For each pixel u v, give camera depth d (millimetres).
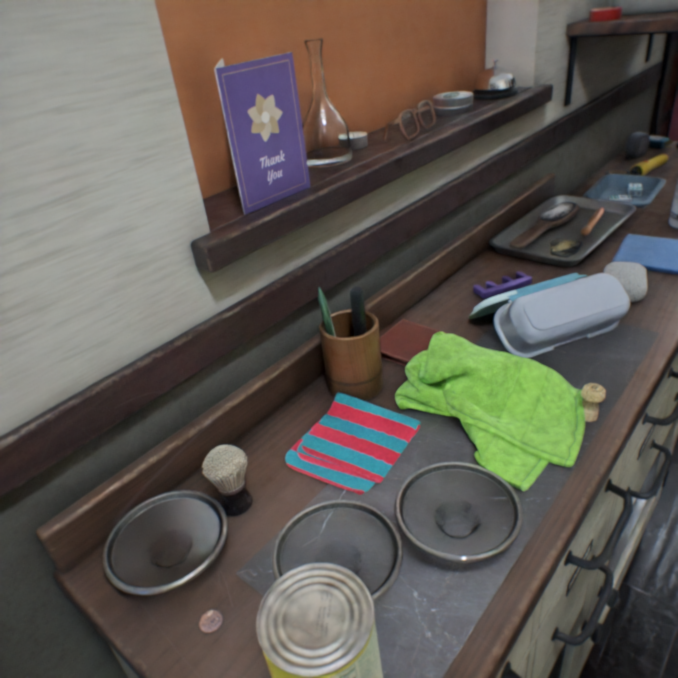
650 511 1326
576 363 723
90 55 455
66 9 433
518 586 474
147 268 549
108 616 492
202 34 635
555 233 1069
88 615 500
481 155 1001
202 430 618
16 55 416
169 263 566
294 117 638
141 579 521
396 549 481
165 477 595
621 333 769
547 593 589
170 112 522
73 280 496
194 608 490
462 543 491
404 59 921
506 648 440
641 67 1566
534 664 650
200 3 622
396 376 743
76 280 498
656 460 1348
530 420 626
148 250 544
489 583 478
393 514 551
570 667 945
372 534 534
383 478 592
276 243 673
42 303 480
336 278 758
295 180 667
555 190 1323
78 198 479
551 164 1261
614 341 755
